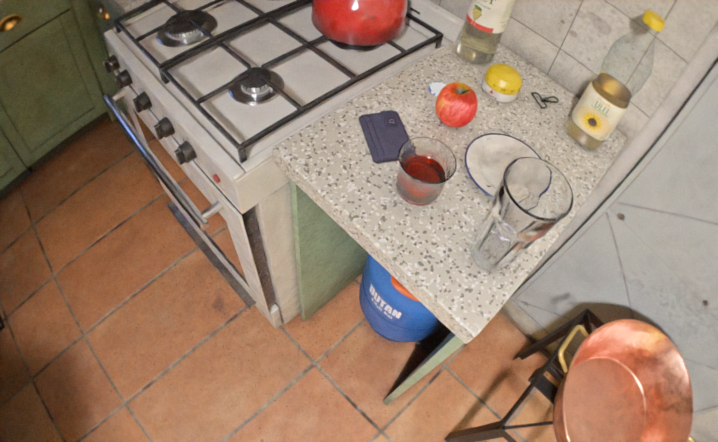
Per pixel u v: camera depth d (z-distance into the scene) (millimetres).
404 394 1305
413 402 1293
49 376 1172
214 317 1373
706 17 478
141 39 770
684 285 790
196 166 774
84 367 1216
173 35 810
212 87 749
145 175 1635
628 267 909
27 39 1125
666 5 521
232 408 1228
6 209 1478
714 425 905
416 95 725
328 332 1389
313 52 823
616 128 757
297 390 1281
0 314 1248
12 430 1037
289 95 752
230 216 778
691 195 674
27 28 1096
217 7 895
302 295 1191
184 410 1203
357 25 741
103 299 1351
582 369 918
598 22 649
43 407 1109
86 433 1101
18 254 1383
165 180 789
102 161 1653
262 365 1310
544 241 596
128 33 771
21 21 1058
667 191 719
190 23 816
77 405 1143
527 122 722
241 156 647
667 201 730
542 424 849
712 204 640
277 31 853
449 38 869
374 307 1178
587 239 970
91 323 1300
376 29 754
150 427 1157
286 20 878
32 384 1141
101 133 1732
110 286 1380
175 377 1254
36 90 1310
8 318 1243
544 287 1200
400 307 1064
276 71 784
